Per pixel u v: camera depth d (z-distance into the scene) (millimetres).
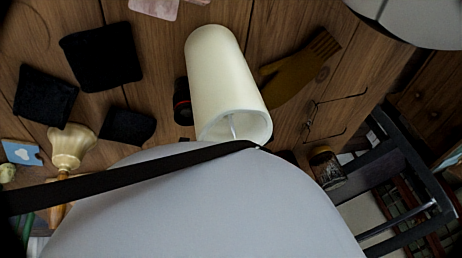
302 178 54
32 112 274
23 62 248
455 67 1279
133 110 356
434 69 1431
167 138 428
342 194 1353
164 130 409
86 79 262
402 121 2193
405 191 1839
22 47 234
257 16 288
